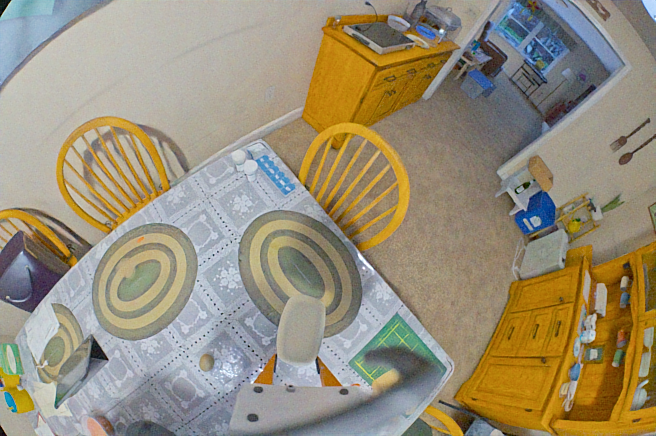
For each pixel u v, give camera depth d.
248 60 1.010
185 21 0.573
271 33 0.951
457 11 1.541
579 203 1.753
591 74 2.693
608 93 0.929
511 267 1.956
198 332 0.530
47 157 0.416
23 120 0.224
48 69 0.224
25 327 0.246
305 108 1.771
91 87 0.447
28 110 0.228
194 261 0.593
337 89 1.431
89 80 0.419
